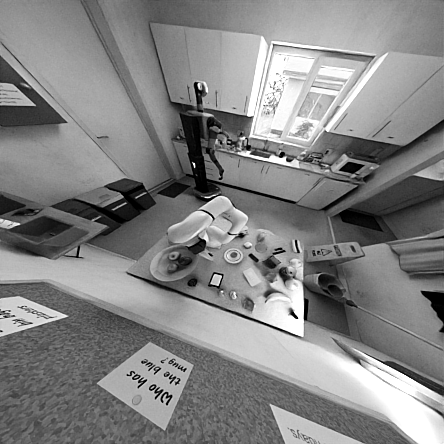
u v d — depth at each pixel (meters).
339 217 2.333
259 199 2.422
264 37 1.147
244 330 0.428
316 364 0.357
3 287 0.222
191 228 0.346
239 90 1.349
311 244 1.772
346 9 0.938
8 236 0.518
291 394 0.201
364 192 1.729
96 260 0.727
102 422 0.102
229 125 1.896
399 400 0.314
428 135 1.294
